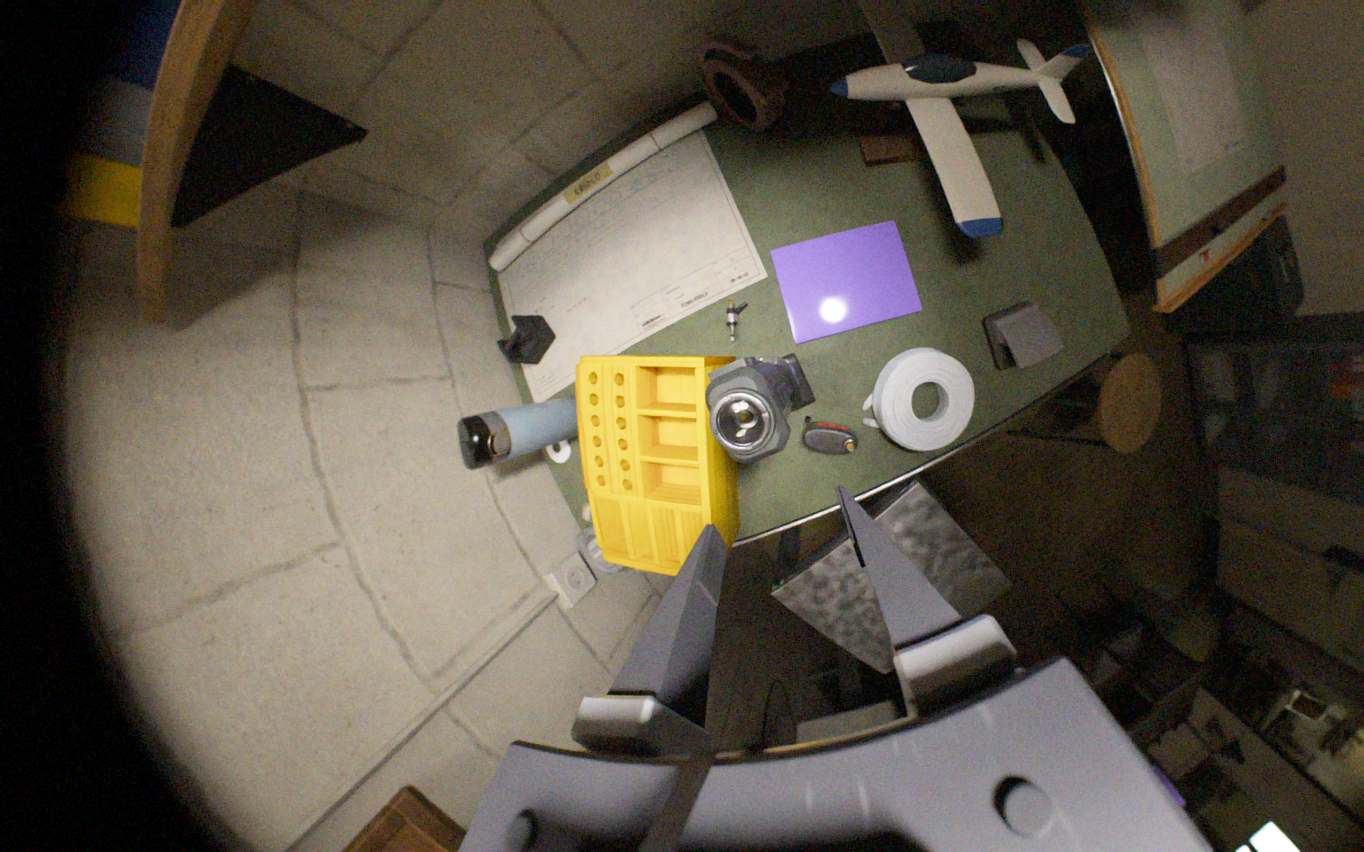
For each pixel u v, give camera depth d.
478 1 0.156
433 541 0.256
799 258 0.492
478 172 0.378
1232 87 0.293
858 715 0.593
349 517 0.160
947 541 0.523
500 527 0.374
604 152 0.510
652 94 0.458
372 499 0.197
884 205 0.495
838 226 0.499
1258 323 0.709
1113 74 0.310
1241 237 0.412
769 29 0.417
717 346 0.511
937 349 0.499
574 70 0.329
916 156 0.473
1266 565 0.722
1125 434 0.660
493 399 0.469
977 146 0.485
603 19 0.276
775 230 0.503
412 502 0.250
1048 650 1.360
